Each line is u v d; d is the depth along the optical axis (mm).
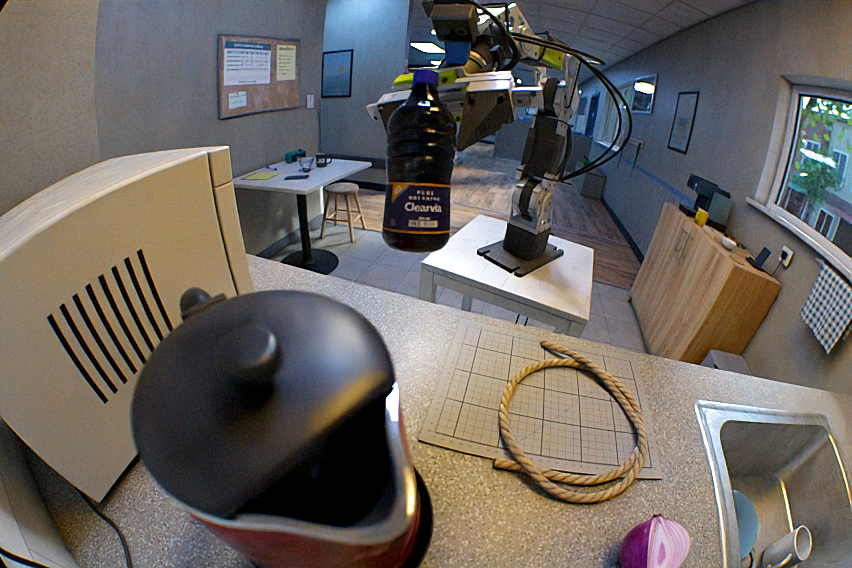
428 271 664
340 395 102
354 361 114
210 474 66
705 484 234
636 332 1923
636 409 334
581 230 3486
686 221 1463
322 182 1651
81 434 134
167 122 1107
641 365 420
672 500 228
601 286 2414
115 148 858
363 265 2351
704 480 239
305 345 116
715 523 185
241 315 125
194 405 83
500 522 234
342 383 105
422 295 704
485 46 320
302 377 103
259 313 128
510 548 211
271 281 527
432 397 360
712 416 320
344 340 123
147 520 157
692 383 383
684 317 1345
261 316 126
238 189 1812
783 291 877
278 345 91
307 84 2092
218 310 128
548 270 681
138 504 166
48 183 259
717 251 1118
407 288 2147
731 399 344
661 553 152
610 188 4404
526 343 448
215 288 315
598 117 5634
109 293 176
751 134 1116
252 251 2114
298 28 1705
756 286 958
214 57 1199
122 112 817
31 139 180
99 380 165
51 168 256
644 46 2777
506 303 612
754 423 294
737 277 987
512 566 195
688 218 1502
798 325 734
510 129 6511
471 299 1075
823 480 164
